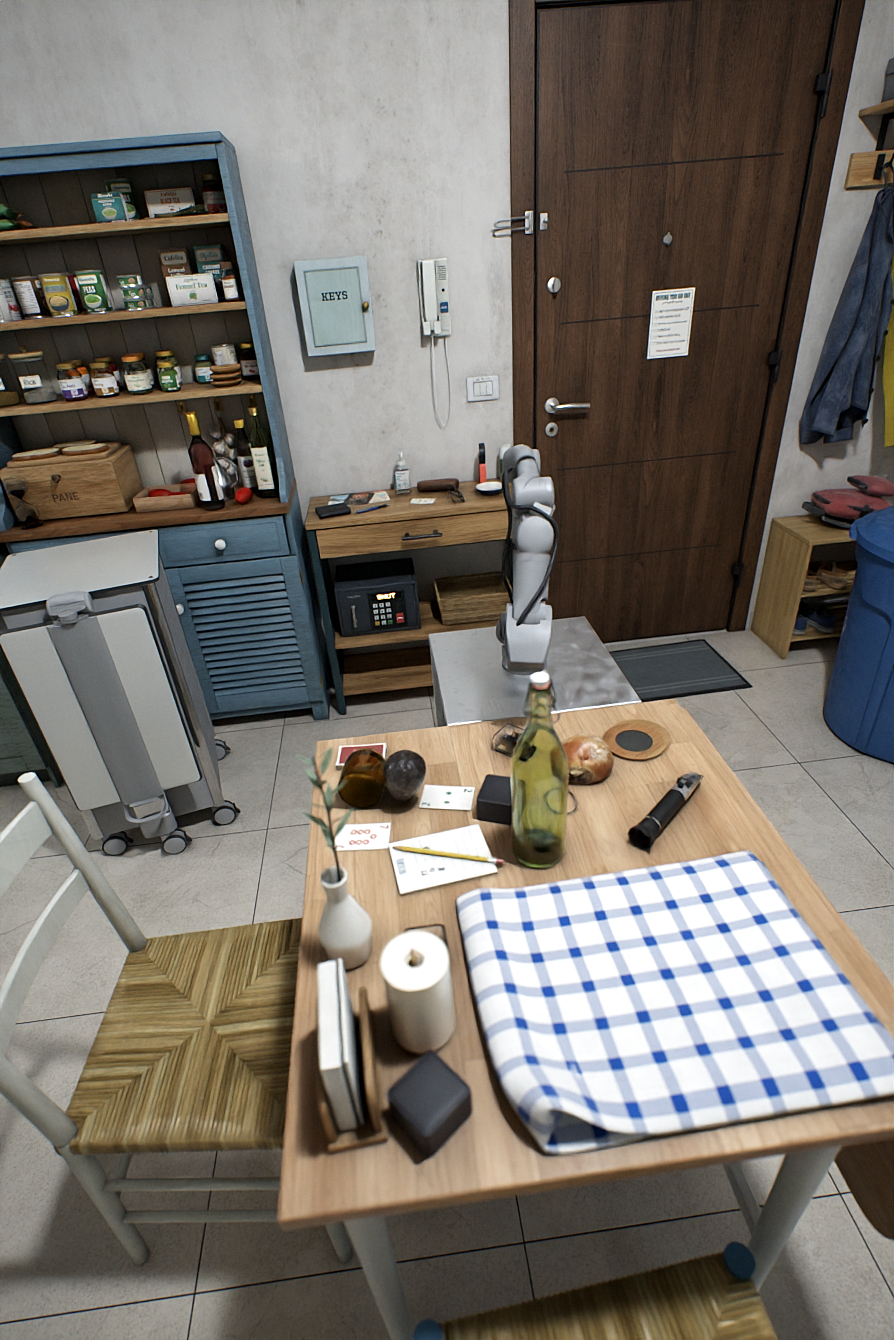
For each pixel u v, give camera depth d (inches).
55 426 93.22
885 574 79.96
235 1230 51.07
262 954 50.17
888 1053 28.88
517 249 88.11
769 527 112.93
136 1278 49.04
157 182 80.74
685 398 100.63
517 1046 29.61
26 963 41.01
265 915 76.02
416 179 83.64
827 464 108.20
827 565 113.46
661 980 32.83
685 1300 32.03
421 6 75.54
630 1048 30.15
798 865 40.00
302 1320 46.40
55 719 70.48
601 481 105.94
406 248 87.29
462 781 47.15
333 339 89.20
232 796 93.90
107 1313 47.48
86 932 75.84
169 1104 41.53
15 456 87.08
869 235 87.98
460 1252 48.95
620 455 104.10
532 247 88.16
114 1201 44.94
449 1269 48.17
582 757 45.28
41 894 81.14
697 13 78.19
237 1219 45.73
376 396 96.19
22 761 94.62
